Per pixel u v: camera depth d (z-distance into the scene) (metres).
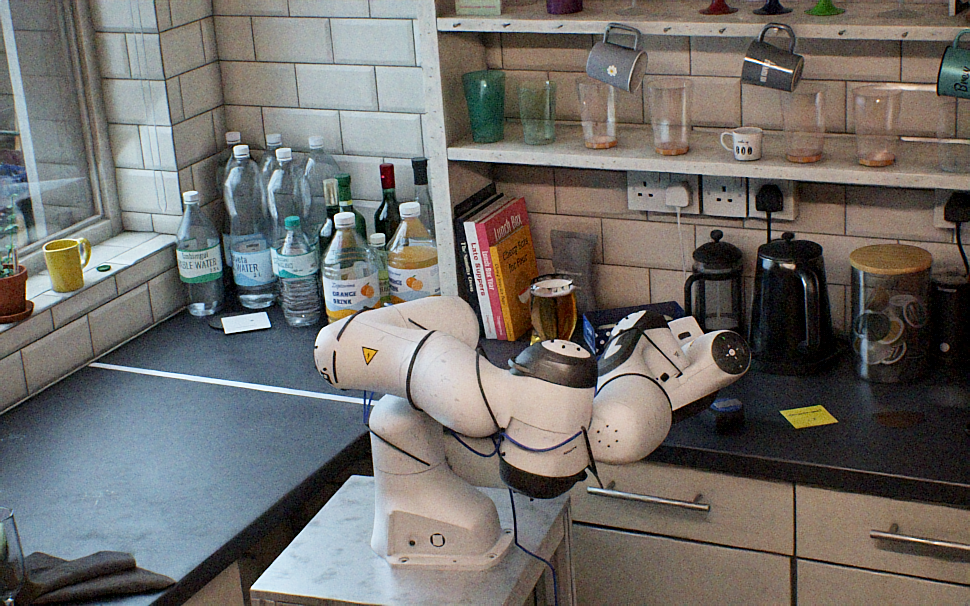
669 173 3.162
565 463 2.179
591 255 3.287
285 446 2.857
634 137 3.139
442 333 2.314
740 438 2.756
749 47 2.788
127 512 2.657
